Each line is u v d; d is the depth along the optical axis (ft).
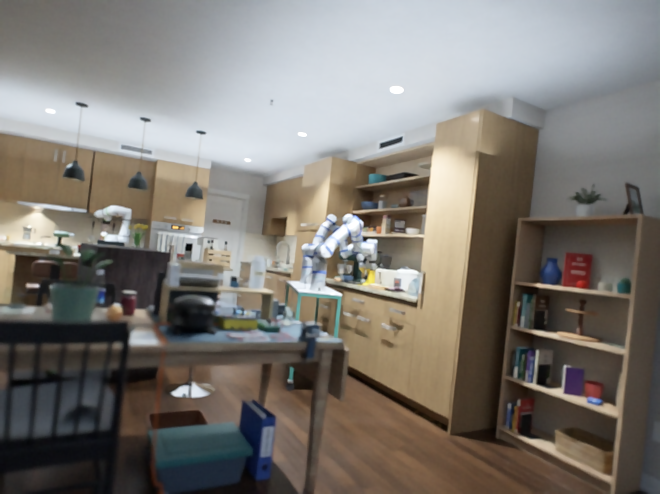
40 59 11.131
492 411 10.629
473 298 10.119
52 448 4.596
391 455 8.539
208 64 10.317
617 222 8.678
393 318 12.142
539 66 8.685
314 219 17.205
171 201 21.291
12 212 19.856
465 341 10.054
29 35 9.784
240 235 25.231
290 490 6.896
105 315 7.118
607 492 7.907
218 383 11.815
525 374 9.654
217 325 7.096
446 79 9.740
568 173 10.214
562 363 9.765
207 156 21.281
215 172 24.352
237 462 6.856
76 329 4.515
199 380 11.897
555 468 8.750
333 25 7.977
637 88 9.056
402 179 14.303
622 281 8.275
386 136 14.647
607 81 9.011
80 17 8.700
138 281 11.167
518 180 10.712
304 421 9.792
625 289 8.239
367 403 11.487
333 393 7.107
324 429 9.463
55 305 6.043
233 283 7.599
